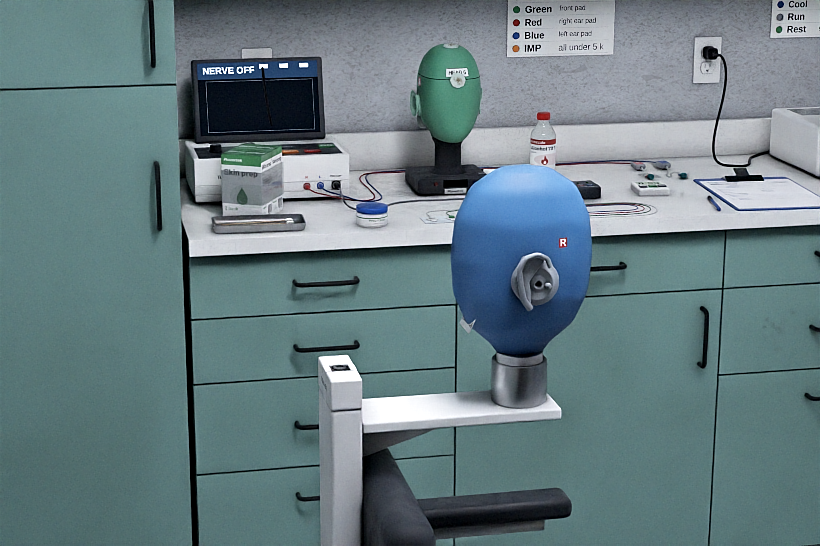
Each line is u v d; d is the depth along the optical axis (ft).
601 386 11.892
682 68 13.467
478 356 11.626
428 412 6.899
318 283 11.118
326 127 12.960
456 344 11.577
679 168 13.163
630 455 12.087
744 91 13.635
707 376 12.054
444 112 11.983
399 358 11.502
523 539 12.078
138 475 11.315
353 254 11.234
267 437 11.445
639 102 13.463
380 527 6.509
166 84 10.720
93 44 10.502
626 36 13.294
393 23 12.859
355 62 12.875
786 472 12.407
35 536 11.270
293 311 11.248
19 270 10.775
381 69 12.934
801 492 12.480
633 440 12.060
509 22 13.046
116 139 10.689
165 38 10.589
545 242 6.702
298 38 12.731
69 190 10.710
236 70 12.383
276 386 11.362
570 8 13.123
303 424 11.477
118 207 10.807
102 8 10.456
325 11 12.722
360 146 12.987
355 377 6.724
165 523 11.448
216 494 11.473
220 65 12.358
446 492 11.847
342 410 6.734
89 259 10.855
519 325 6.807
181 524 11.475
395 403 7.004
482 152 13.215
